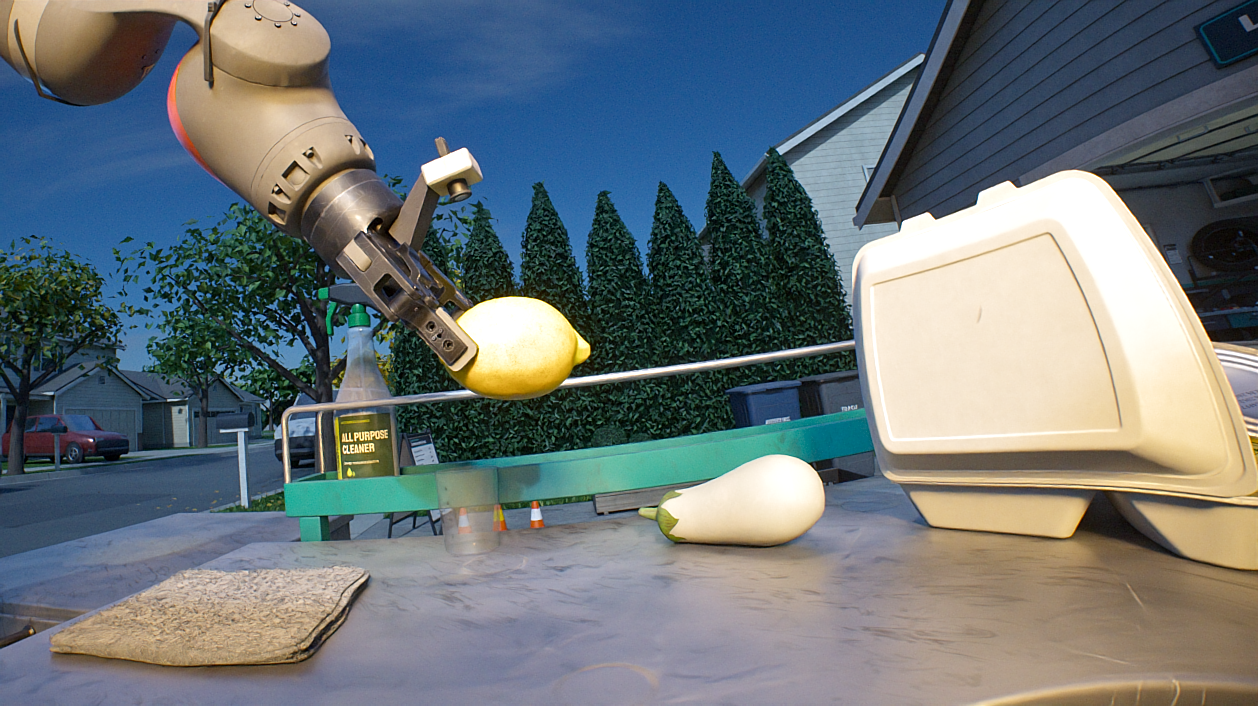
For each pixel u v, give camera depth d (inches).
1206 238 189.87
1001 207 12.27
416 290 12.98
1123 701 6.45
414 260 14.81
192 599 15.02
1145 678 6.54
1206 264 190.49
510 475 25.96
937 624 9.29
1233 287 191.23
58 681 10.10
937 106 182.52
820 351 25.99
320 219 14.99
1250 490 8.19
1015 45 138.97
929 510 15.03
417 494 26.11
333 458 337.29
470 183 16.25
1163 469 8.98
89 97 16.33
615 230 278.59
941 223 14.08
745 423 180.67
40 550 29.70
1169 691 6.44
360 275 13.19
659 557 18.06
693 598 13.87
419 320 13.45
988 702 6.66
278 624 13.04
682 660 10.48
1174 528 9.32
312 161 15.01
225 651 11.61
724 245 273.70
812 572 14.00
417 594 16.92
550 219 285.20
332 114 15.93
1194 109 95.00
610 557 18.89
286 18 15.03
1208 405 8.50
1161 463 8.88
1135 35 103.68
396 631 13.85
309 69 15.33
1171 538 9.39
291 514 26.35
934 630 9.10
